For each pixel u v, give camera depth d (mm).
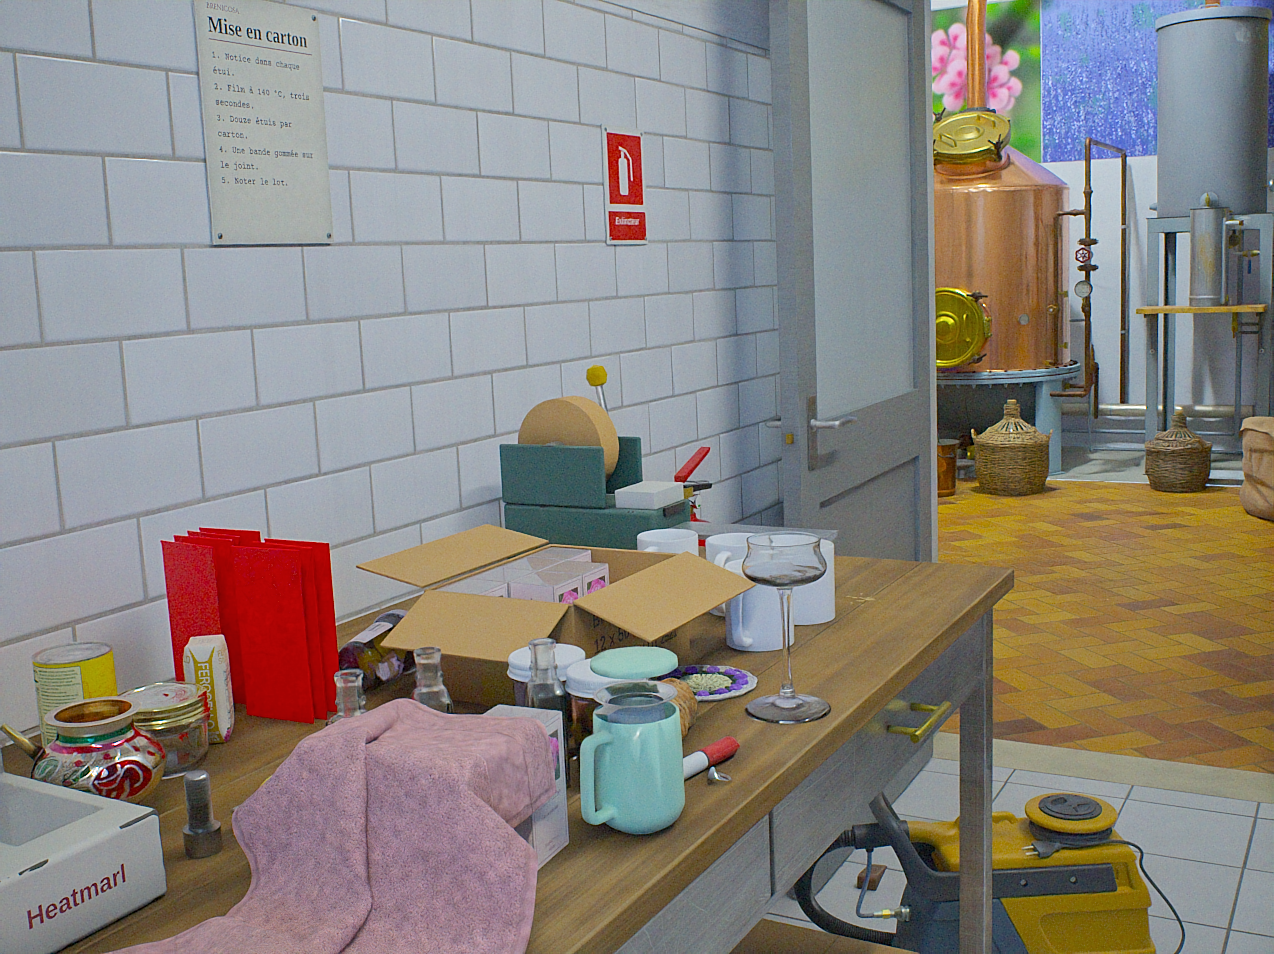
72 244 1412
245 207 1619
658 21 2511
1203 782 3376
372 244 1834
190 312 1558
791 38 2576
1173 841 3048
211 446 1594
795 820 1309
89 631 1450
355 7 1782
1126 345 9068
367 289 1826
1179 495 7306
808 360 2710
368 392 1839
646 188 2496
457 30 1978
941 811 3283
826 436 2817
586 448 1930
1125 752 3607
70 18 1397
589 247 2326
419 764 936
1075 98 8977
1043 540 6324
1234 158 7627
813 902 2455
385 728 1001
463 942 887
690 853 1045
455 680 1434
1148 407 7950
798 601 1672
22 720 1379
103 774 1081
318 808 967
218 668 1319
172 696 1258
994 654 4556
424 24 1910
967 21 8242
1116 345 9100
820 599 1675
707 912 1142
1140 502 7156
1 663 1356
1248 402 8743
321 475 1763
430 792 926
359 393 1822
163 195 1515
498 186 2084
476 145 2030
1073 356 9252
